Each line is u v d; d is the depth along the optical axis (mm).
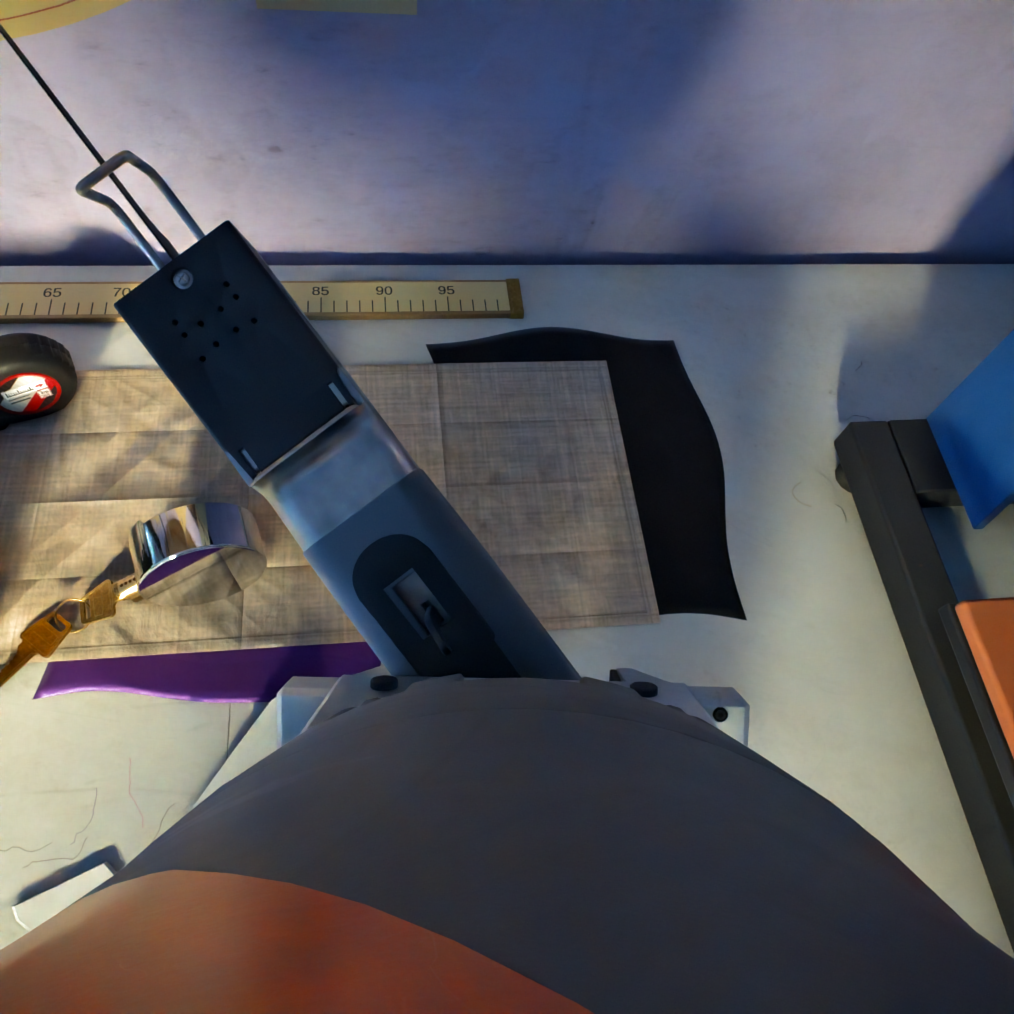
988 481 529
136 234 244
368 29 512
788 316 678
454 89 554
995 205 699
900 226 710
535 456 584
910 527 540
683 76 562
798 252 725
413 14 471
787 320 675
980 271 728
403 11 469
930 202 688
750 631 536
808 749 502
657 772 60
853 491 578
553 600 532
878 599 557
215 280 213
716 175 640
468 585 213
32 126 546
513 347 632
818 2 526
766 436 615
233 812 60
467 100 562
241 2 490
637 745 67
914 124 617
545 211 655
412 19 509
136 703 476
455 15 510
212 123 558
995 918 465
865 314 688
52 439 552
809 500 591
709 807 53
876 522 552
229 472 554
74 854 435
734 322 668
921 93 594
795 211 682
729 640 532
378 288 640
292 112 556
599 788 53
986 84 592
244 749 458
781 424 622
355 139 580
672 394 625
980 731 476
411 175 611
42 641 481
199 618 502
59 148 563
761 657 528
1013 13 546
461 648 203
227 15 496
